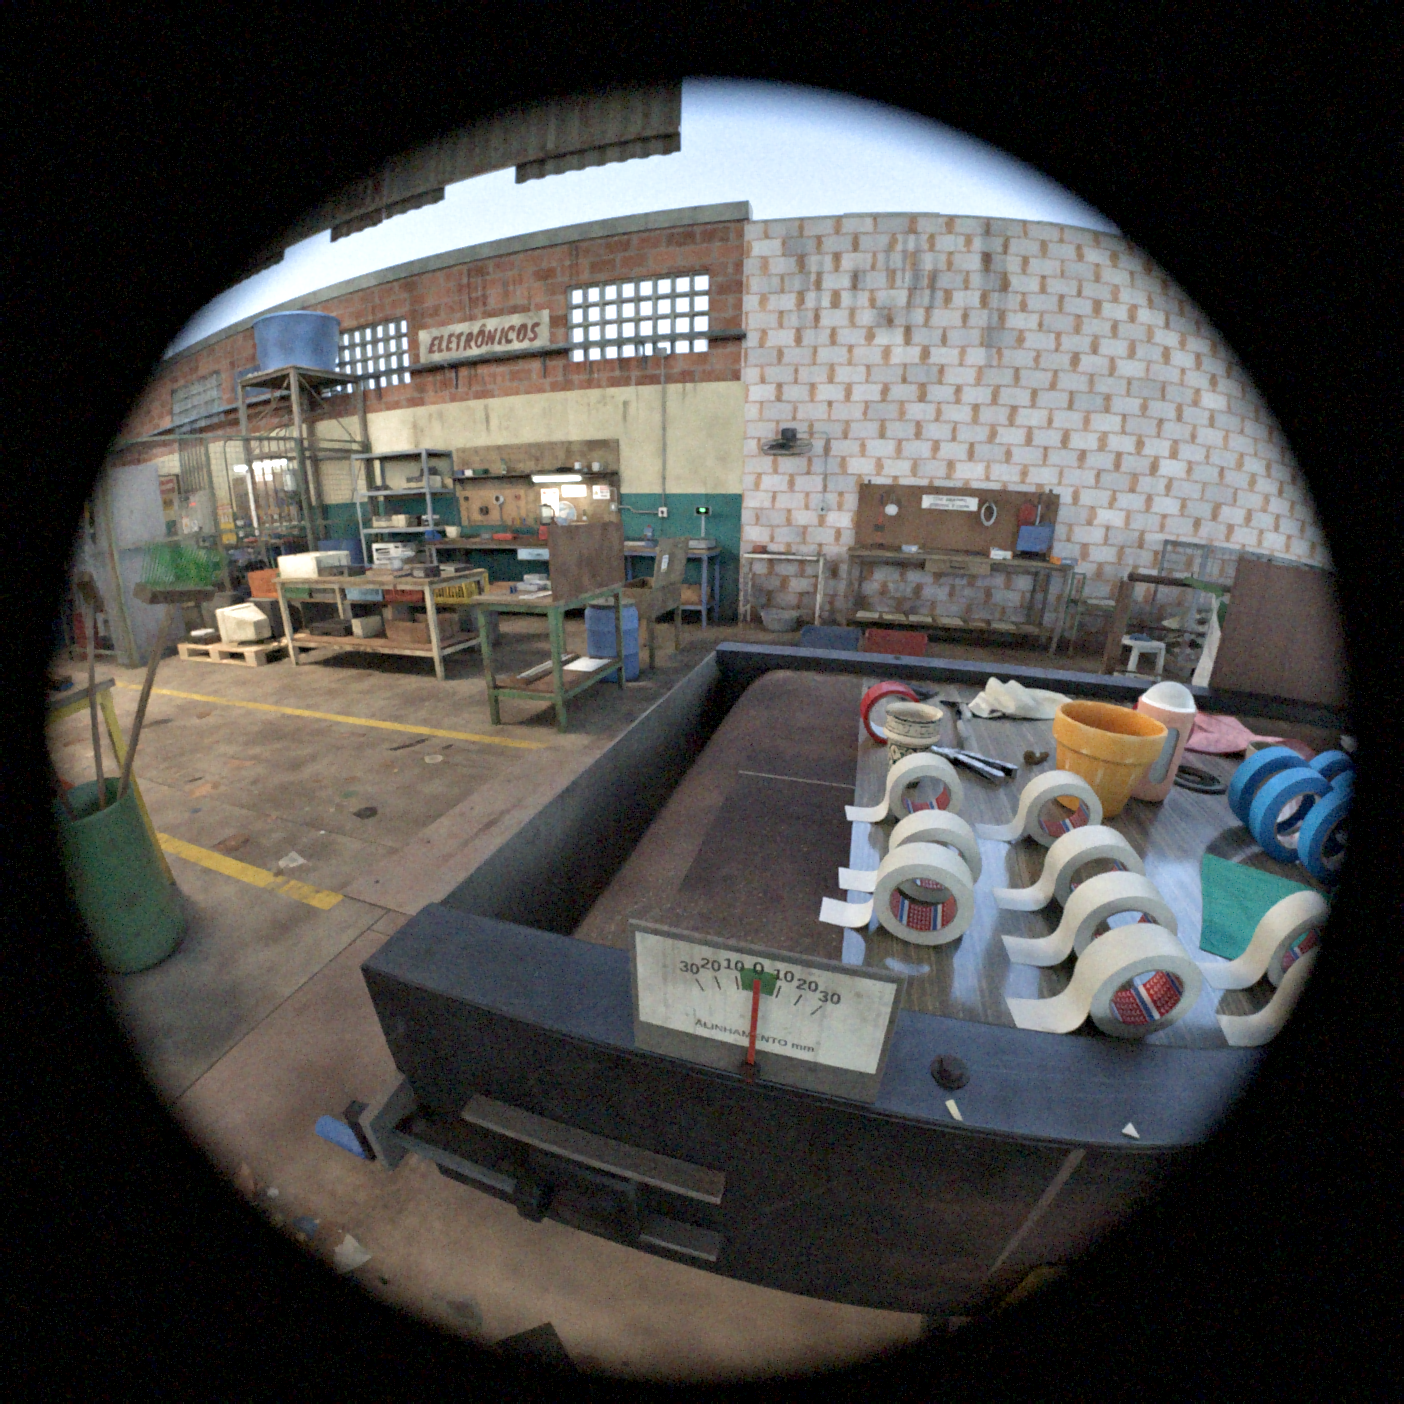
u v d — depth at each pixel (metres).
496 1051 0.419
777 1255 0.429
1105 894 0.455
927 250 4.641
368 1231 0.894
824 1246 0.406
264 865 1.963
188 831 2.142
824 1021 0.320
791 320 5.189
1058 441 4.927
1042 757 0.901
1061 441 4.920
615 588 3.639
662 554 4.217
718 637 5.599
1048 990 0.458
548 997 0.414
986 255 4.516
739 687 1.551
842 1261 0.409
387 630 4.283
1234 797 0.681
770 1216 0.407
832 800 0.777
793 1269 0.433
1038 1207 0.329
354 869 1.974
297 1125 1.079
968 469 5.245
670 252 5.241
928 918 0.524
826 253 4.881
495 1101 0.446
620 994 0.419
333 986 1.465
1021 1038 0.376
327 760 2.826
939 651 5.177
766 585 6.192
